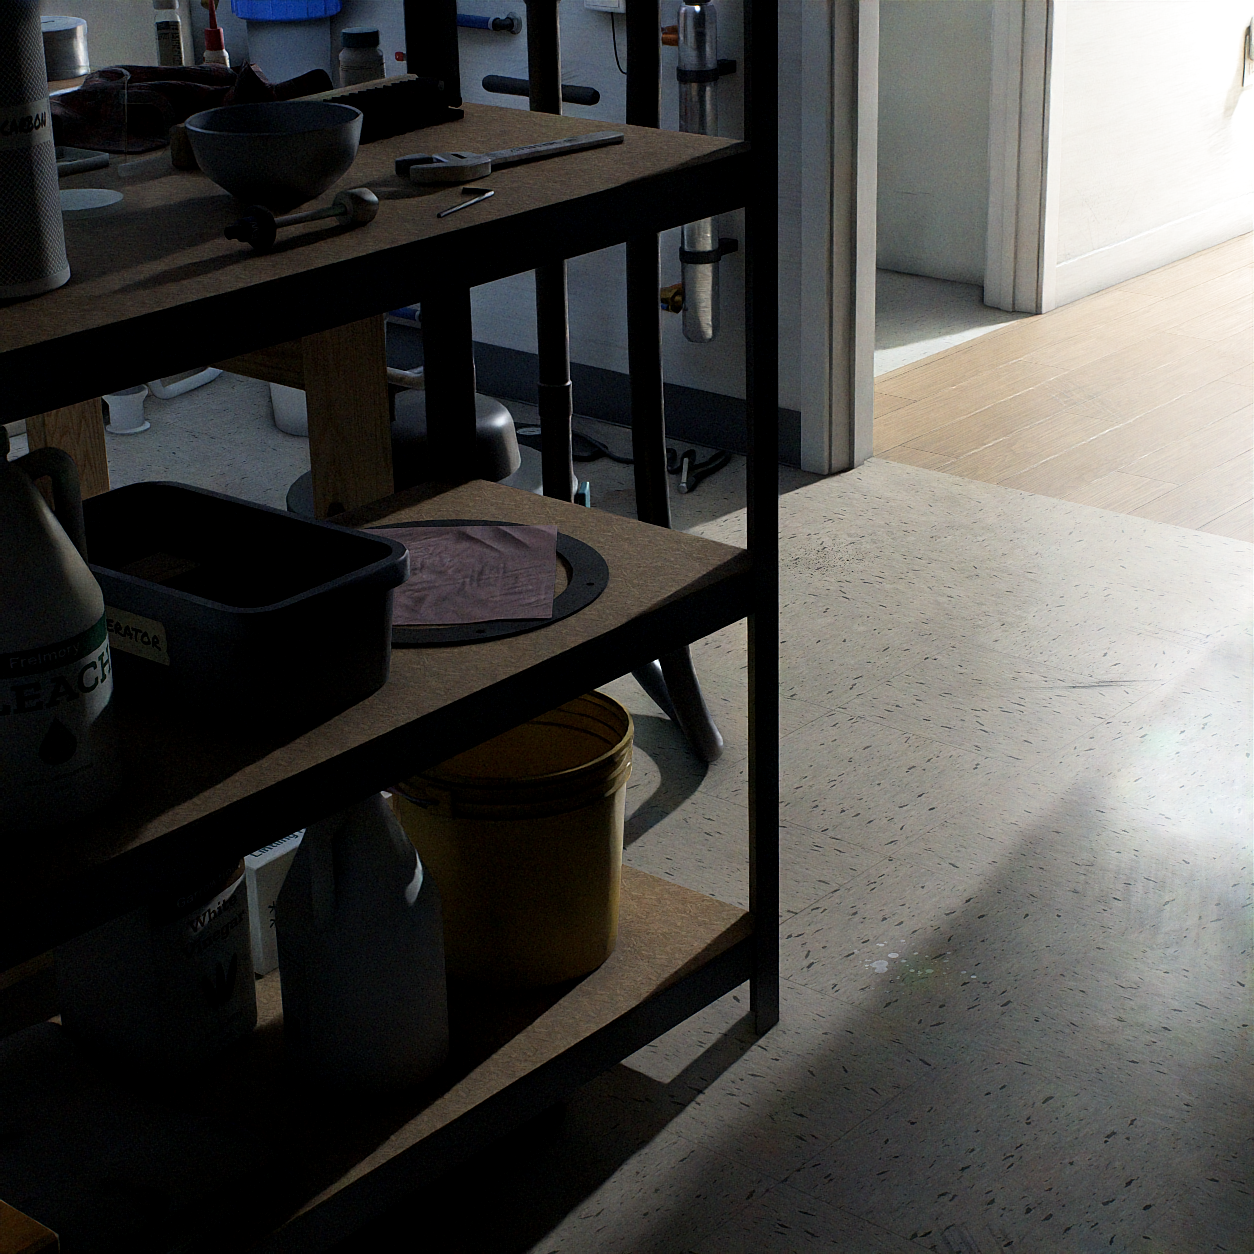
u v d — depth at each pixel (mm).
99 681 1931
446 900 2463
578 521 2564
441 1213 2348
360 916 2247
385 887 2256
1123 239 5456
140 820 1948
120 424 4613
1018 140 5134
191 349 1837
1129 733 3303
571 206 2117
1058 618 3680
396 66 4699
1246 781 3162
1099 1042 2599
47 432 3001
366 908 2249
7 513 1868
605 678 2298
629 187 2170
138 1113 2269
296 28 4618
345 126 2096
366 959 2254
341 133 2095
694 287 4234
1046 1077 2540
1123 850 2996
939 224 5490
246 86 2546
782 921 2853
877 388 4775
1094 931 2816
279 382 2826
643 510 2968
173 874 1942
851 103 4110
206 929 2318
